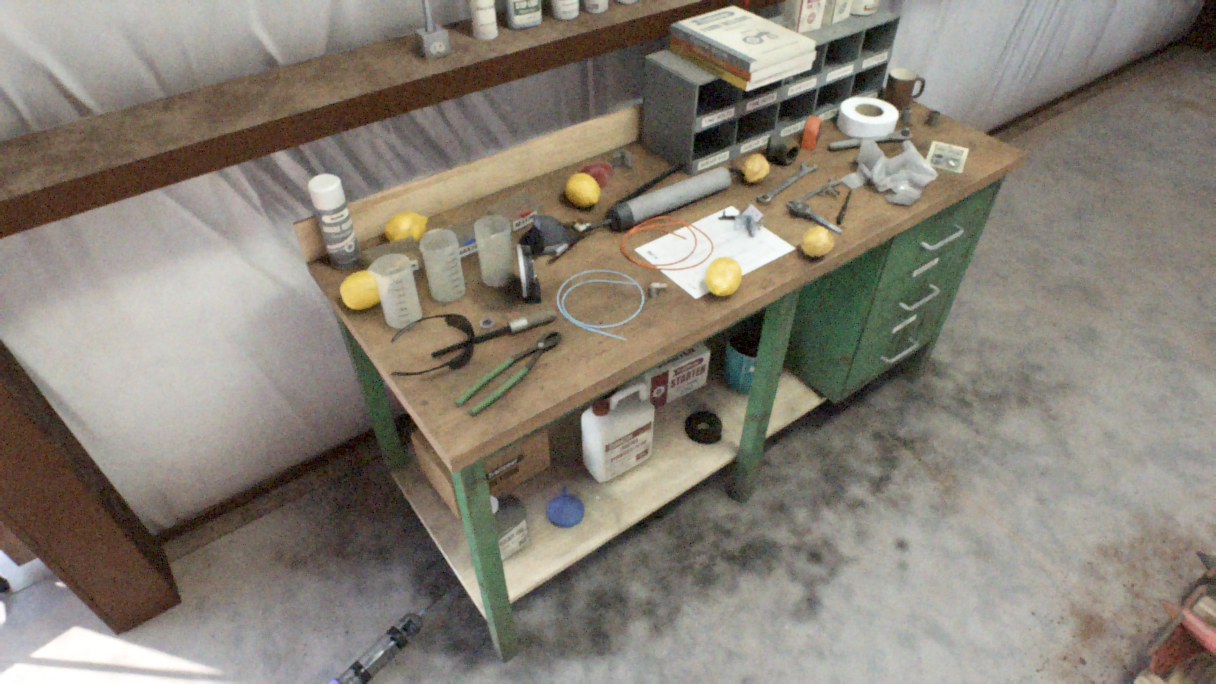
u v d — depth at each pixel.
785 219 1.775
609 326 1.496
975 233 2.178
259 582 2.066
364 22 1.660
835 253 1.681
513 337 1.475
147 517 2.053
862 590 2.068
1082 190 3.560
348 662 1.910
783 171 1.930
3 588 2.000
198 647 1.931
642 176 1.905
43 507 1.603
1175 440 2.458
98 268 1.590
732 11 1.895
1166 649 1.778
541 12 1.849
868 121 2.018
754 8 2.046
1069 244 3.243
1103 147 3.864
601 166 1.875
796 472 2.355
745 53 1.708
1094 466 2.380
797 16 1.930
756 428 2.025
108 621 1.902
